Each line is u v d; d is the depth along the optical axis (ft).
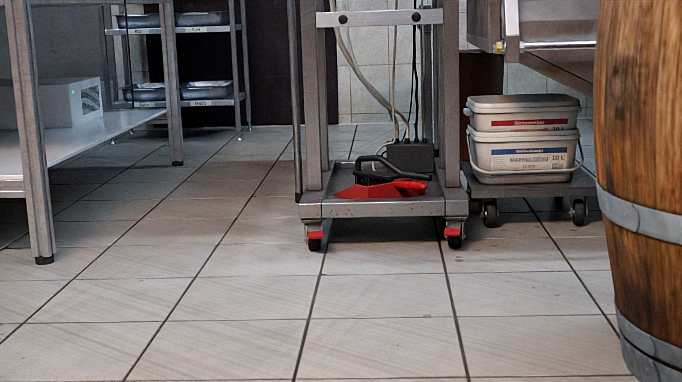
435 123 11.936
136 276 7.117
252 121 15.599
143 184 10.849
